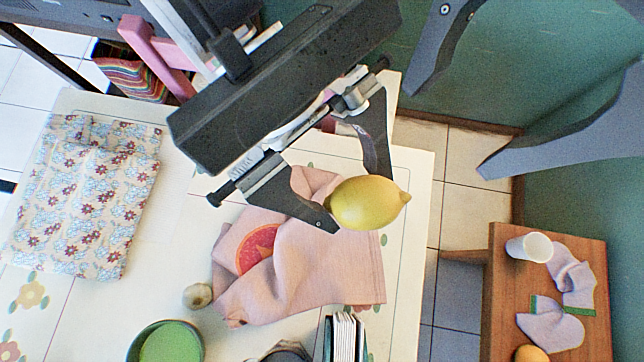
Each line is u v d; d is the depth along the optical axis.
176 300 0.520
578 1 0.755
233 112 0.128
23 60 1.498
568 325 0.806
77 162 0.555
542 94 1.122
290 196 0.229
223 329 0.510
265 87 0.129
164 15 0.158
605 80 0.986
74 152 0.559
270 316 0.480
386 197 0.227
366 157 0.264
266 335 0.509
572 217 1.019
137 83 0.952
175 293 0.523
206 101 0.133
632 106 0.120
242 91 0.125
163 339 0.468
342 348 0.426
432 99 1.283
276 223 0.533
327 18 0.131
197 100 0.138
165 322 0.454
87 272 0.502
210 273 0.533
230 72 0.129
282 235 0.486
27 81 1.469
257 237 0.527
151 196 0.566
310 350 0.504
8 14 0.680
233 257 0.506
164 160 0.584
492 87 1.136
